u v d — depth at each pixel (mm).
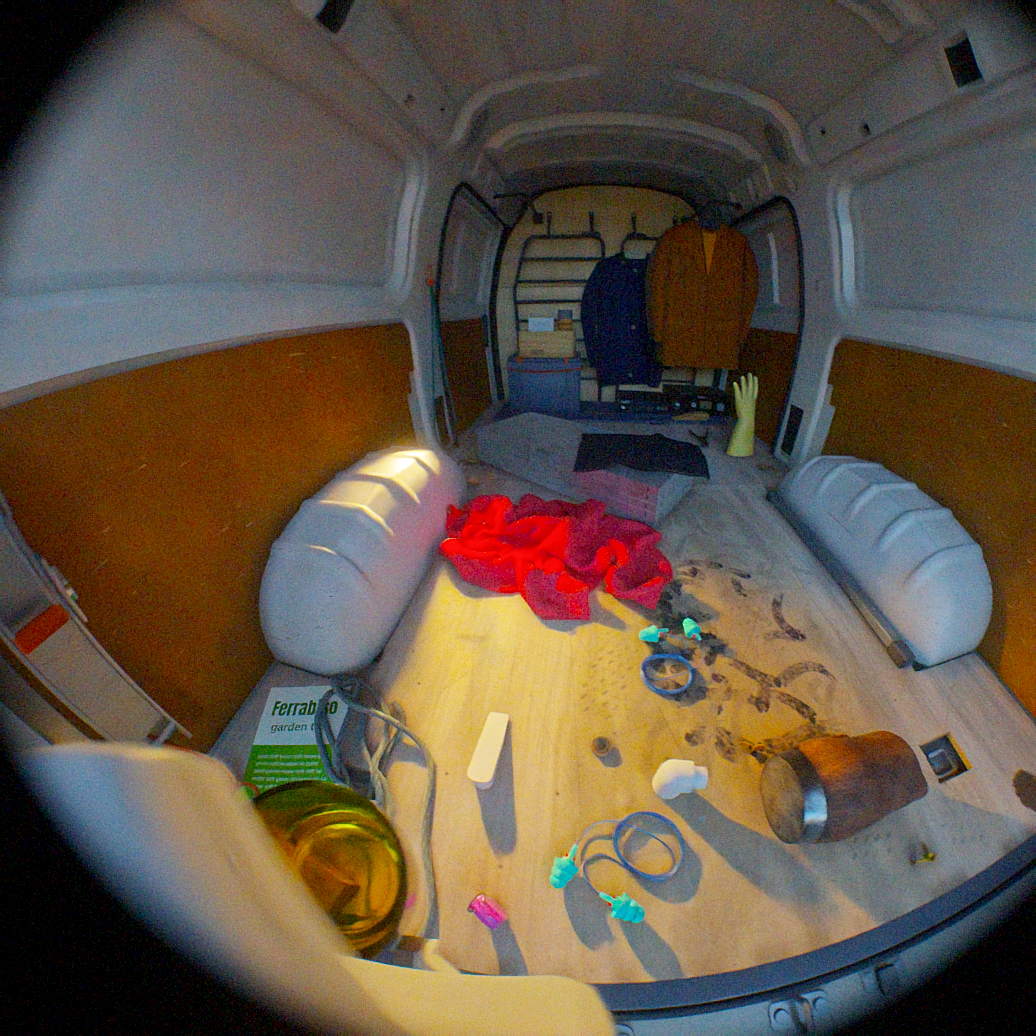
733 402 1928
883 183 613
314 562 499
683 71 704
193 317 339
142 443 280
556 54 656
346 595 499
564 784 347
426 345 1180
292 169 456
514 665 529
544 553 770
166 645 275
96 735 141
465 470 1243
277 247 500
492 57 630
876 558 592
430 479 839
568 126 1033
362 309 783
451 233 1317
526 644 572
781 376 1412
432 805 305
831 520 762
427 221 983
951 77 255
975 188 376
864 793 208
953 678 377
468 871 236
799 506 909
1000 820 150
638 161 1397
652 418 1796
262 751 311
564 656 549
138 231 233
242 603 424
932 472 614
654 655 537
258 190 405
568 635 593
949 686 367
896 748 243
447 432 1379
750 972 123
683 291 1522
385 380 935
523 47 618
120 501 246
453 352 1525
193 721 275
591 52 657
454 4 417
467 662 528
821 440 1093
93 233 174
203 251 348
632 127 1033
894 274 709
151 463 294
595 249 1835
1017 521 382
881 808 196
